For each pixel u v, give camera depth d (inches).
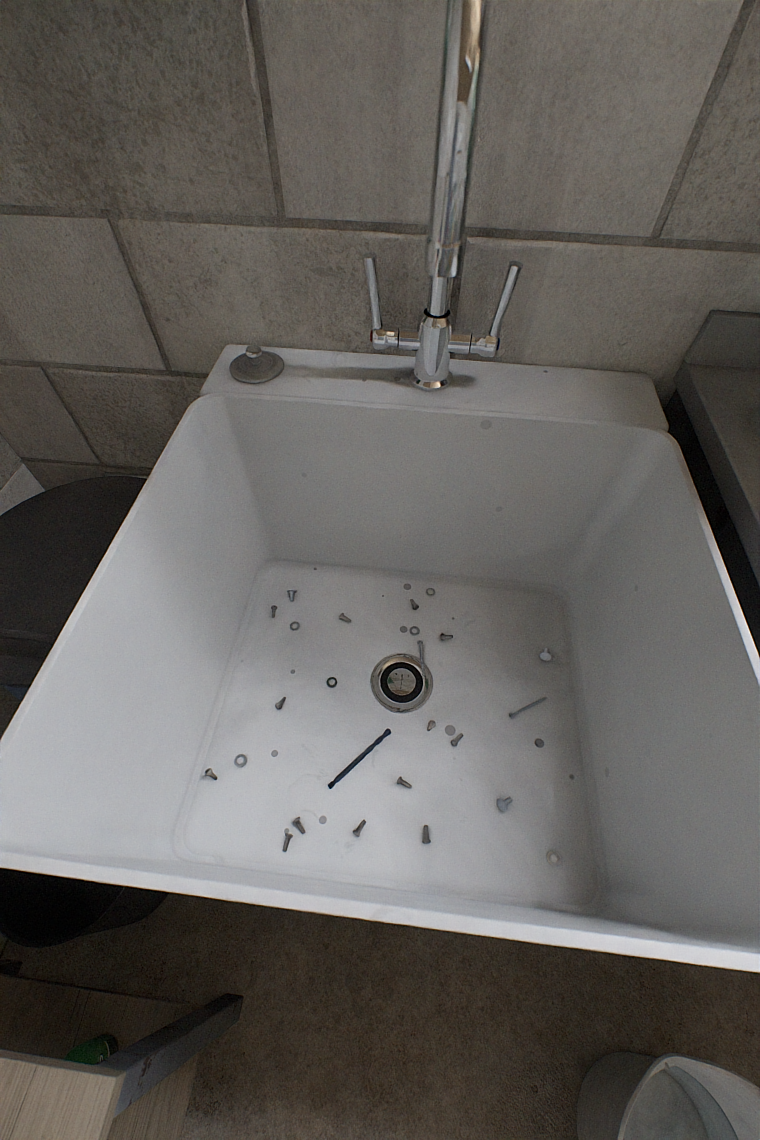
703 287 21.00
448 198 11.05
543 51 15.90
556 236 20.26
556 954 37.02
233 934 37.61
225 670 27.27
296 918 38.24
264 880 14.96
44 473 35.85
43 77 17.77
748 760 14.48
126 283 23.69
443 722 25.88
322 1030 34.42
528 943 37.41
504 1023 34.70
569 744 25.25
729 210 18.70
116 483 32.64
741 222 18.97
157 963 36.53
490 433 22.61
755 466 18.90
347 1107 32.19
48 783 14.76
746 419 20.63
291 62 16.78
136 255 22.58
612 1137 25.75
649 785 19.29
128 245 22.26
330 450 24.42
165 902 38.78
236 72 17.12
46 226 21.95
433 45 16.08
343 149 18.58
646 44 15.51
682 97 16.39
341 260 21.78
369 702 26.50
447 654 28.22
